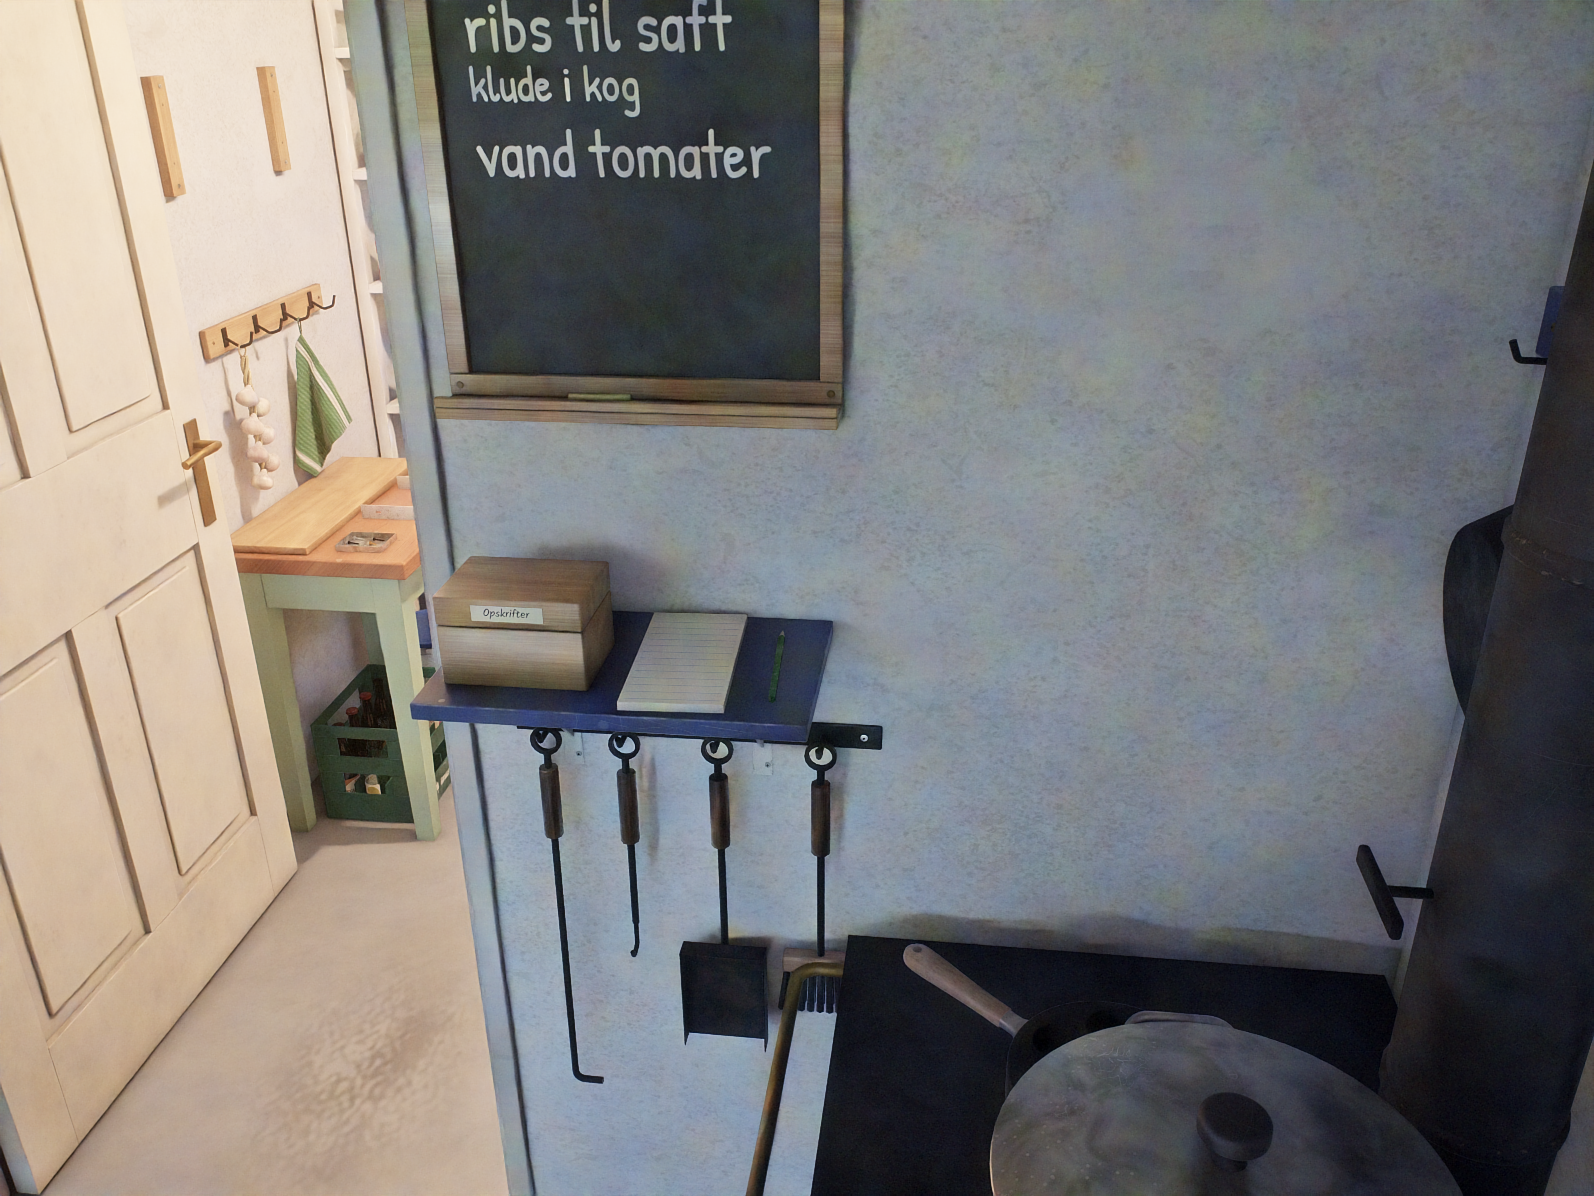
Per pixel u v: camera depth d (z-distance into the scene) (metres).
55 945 2.156
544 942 1.637
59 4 2.067
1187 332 1.229
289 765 3.010
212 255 2.755
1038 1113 0.785
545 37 1.188
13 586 2.016
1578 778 0.783
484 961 1.646
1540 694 0.781
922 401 1.289
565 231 1.259
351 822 3.124
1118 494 1.302
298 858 2.993
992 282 1.233
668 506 1.371
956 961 1.440
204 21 2.690
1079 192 1.190
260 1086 2.357
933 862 1.512
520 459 1.370
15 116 1.983
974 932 1.545
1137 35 1.131
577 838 1.563
